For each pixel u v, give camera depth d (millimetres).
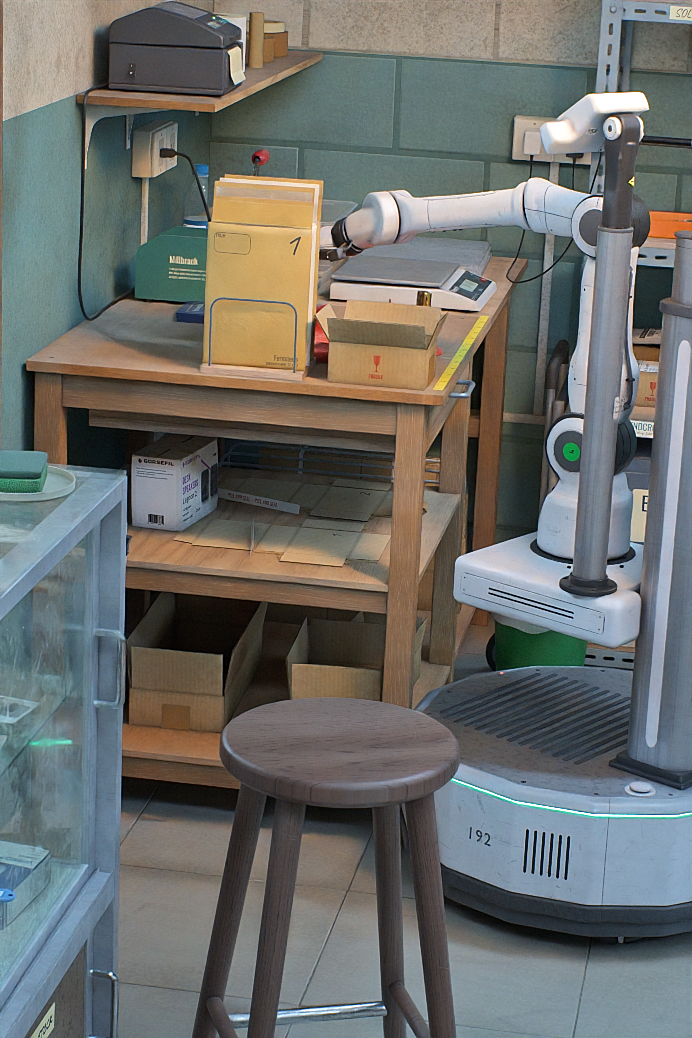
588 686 4159
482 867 3775
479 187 5087
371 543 4187
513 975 3681
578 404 3821
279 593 4017
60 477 2622
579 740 3914
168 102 4112
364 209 3994
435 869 2819
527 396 5190
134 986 3591
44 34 3930
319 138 5118
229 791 4315
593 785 3734
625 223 3559
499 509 5268
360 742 2851
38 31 3897
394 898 3031
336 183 5138
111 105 4131
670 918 3729
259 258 3880
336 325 3855
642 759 3782
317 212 3961
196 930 3779
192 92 4184
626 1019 3563
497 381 5102
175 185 4901
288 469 4792
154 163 4540
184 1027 3478
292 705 2951
